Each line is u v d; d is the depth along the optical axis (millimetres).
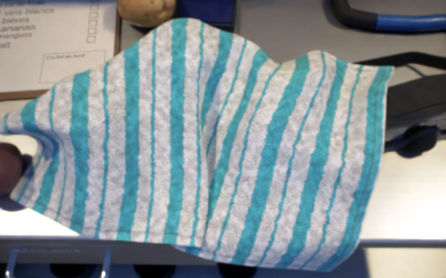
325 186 465
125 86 460
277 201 470
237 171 476
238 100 496
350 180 453
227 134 489
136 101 465
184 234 464
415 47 603
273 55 599
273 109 452
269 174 464
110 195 459
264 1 650
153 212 484
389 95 470
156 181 485
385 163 518
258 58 494
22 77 580
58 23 627
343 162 453
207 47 479
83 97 442
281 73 482
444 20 598
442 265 1079
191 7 624
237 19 633
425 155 522
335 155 457
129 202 474
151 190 484
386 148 510
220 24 610
